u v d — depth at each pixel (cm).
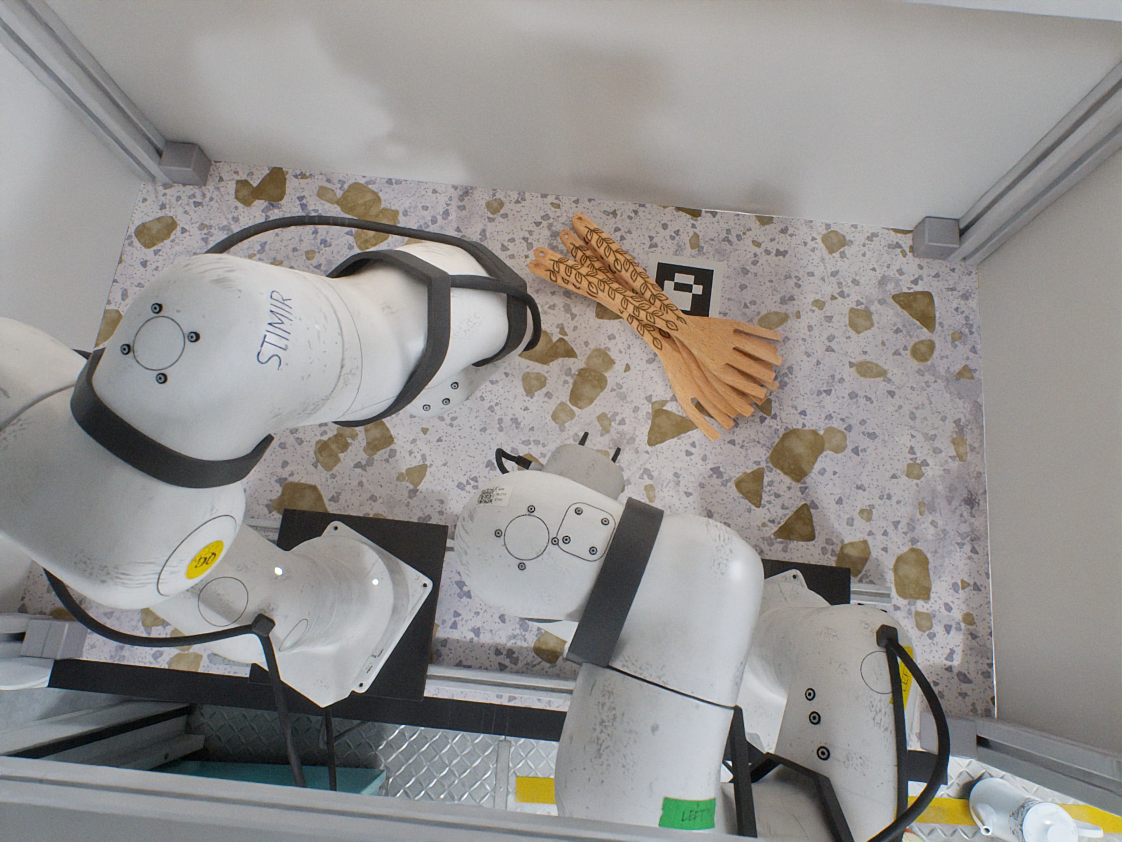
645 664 33.4
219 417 28.5
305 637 52.5
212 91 76.4
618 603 33.8
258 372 28.8
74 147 77.0
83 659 74.7
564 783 33.8
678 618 33.7
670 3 59.3
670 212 88.5
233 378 28.3
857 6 57.7
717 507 79.5
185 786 22.9
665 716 32.6
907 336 84.8
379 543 75.4
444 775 151.1
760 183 82.1
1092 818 150.6
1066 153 66.3
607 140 77.4
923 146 73.2
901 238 88.0
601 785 32.3
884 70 63.9
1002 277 81.6
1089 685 61.8
